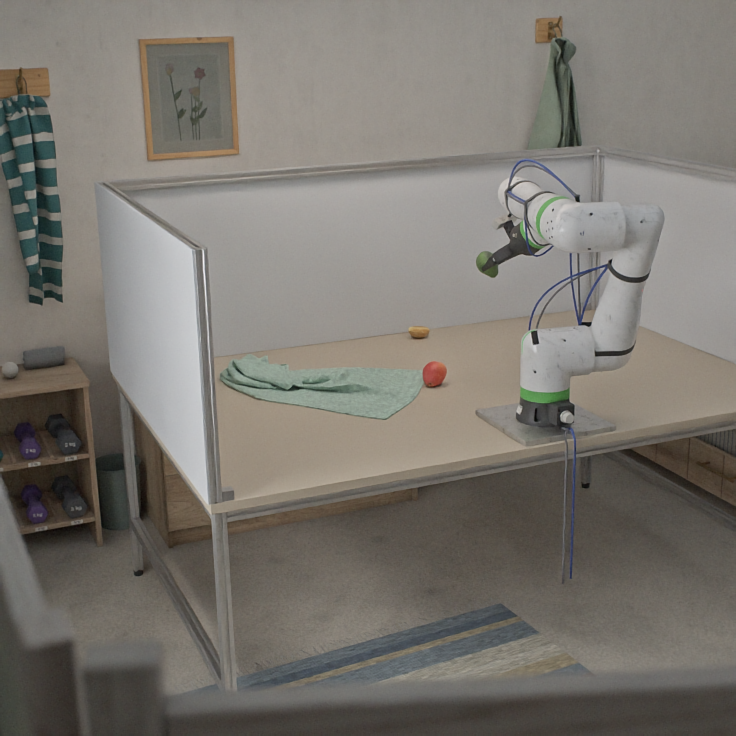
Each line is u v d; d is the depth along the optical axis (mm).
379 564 4057
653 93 5058
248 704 510
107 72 4140
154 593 3886
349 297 4082
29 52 4021
